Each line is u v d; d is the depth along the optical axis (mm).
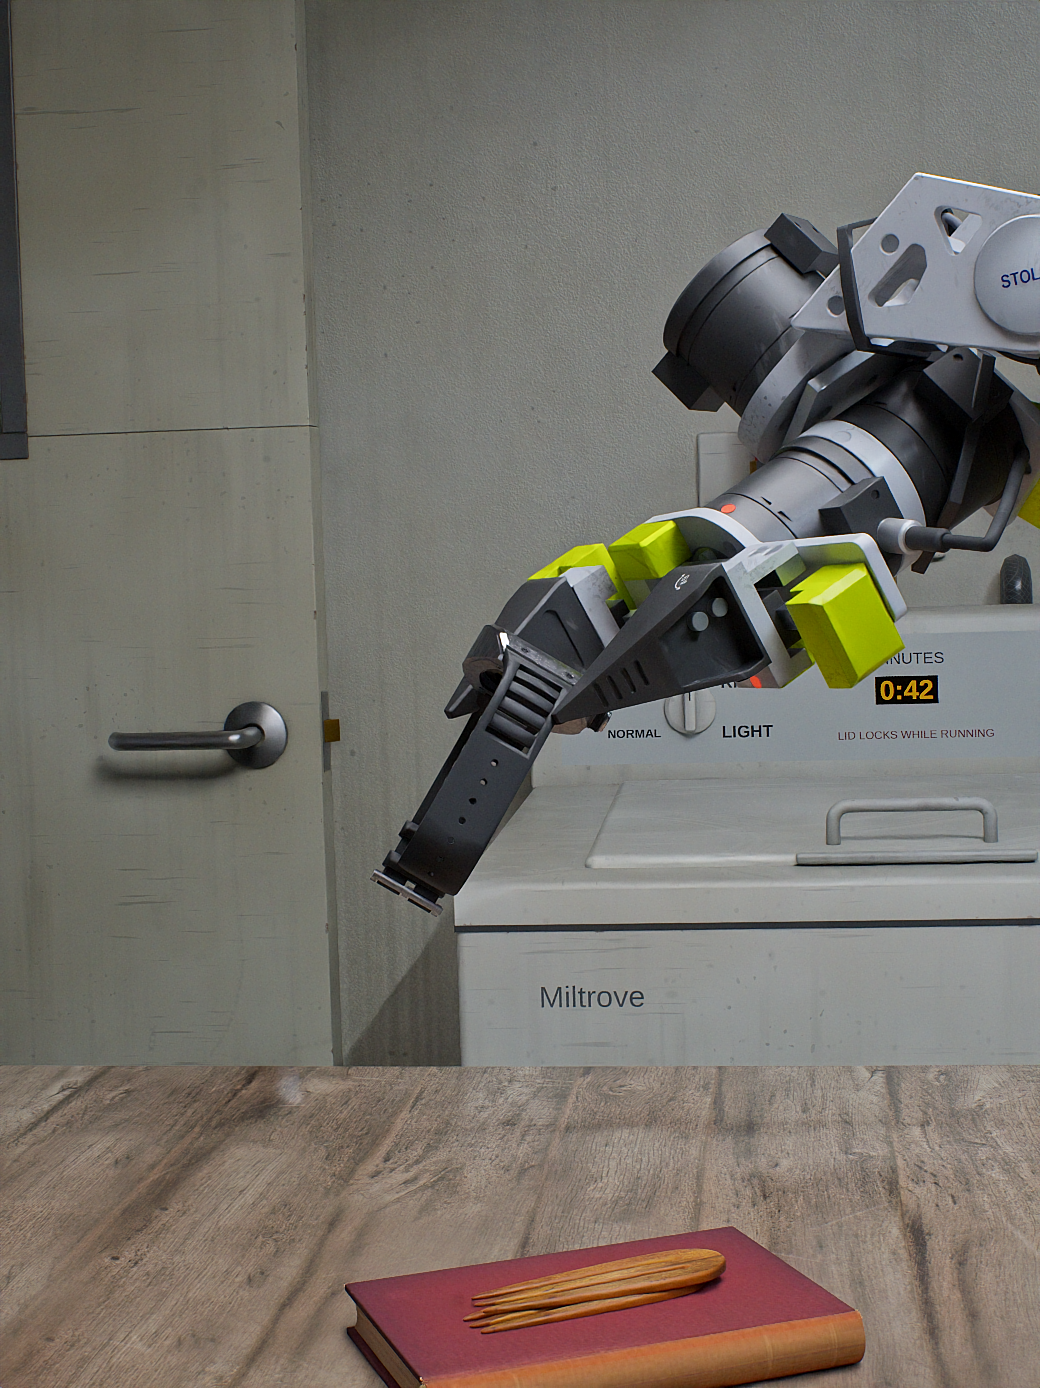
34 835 2159
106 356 2108
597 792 2103
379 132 2310
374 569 2350
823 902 1561
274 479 2096
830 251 734
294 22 2056
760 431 725
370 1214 1163
